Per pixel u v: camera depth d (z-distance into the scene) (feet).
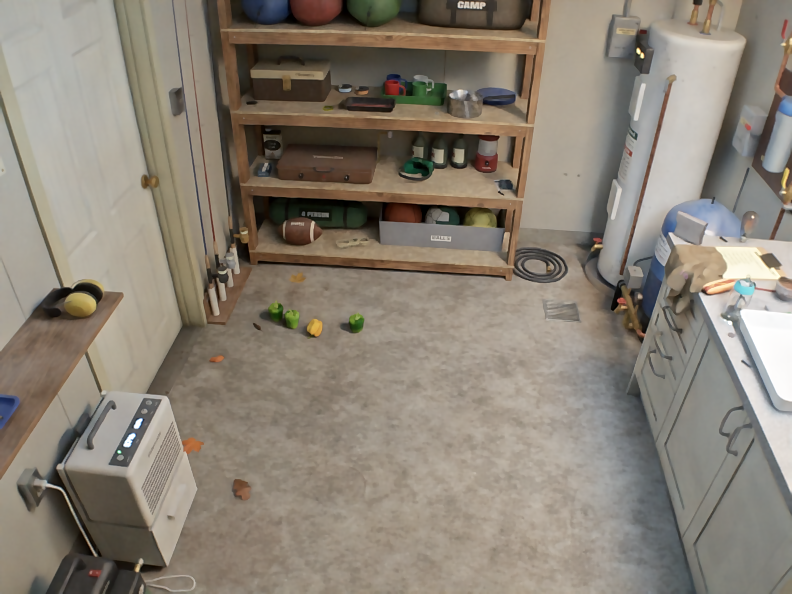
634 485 8.582
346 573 7.504
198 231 10.650
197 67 9.990
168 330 10.506
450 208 12.608
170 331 10.592
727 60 9.311
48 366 5.560
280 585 7.355
